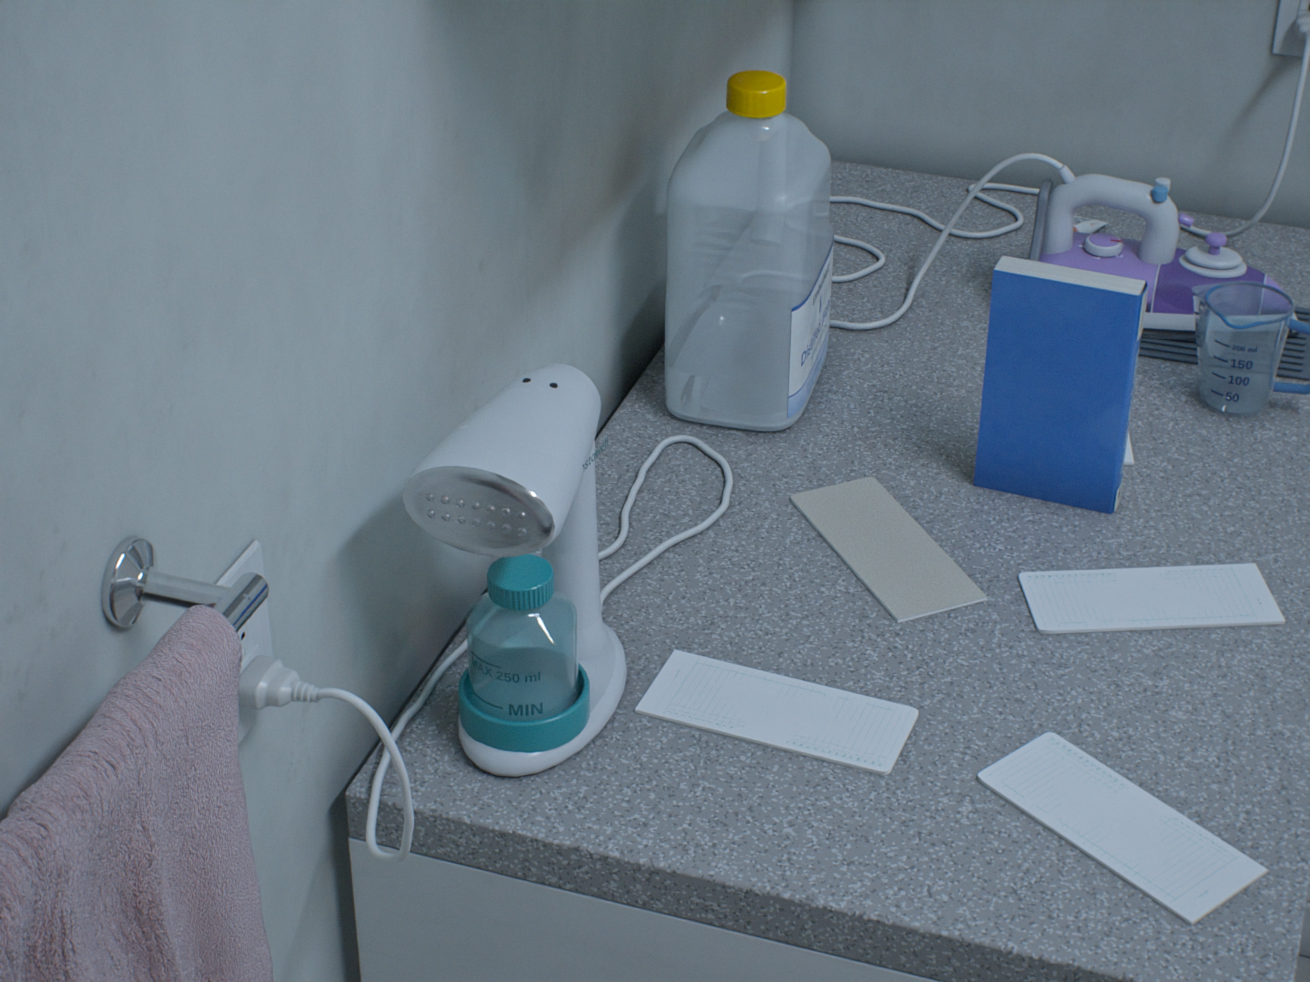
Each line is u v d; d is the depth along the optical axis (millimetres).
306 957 1535
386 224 1443
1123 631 1656
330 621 1472
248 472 1321
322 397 1399
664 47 1916
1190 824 1475
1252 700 1589
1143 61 2199
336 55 1332
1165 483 1824
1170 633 1655
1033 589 1695
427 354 1546
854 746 1540
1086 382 1736
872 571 1714
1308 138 2184
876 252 2154
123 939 1116
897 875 1438
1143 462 1851
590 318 1860
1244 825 1479
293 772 1459
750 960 1460
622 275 1920
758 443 1873
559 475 1394
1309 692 1597
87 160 1097
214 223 1229
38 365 1089
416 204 1482
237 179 1244
